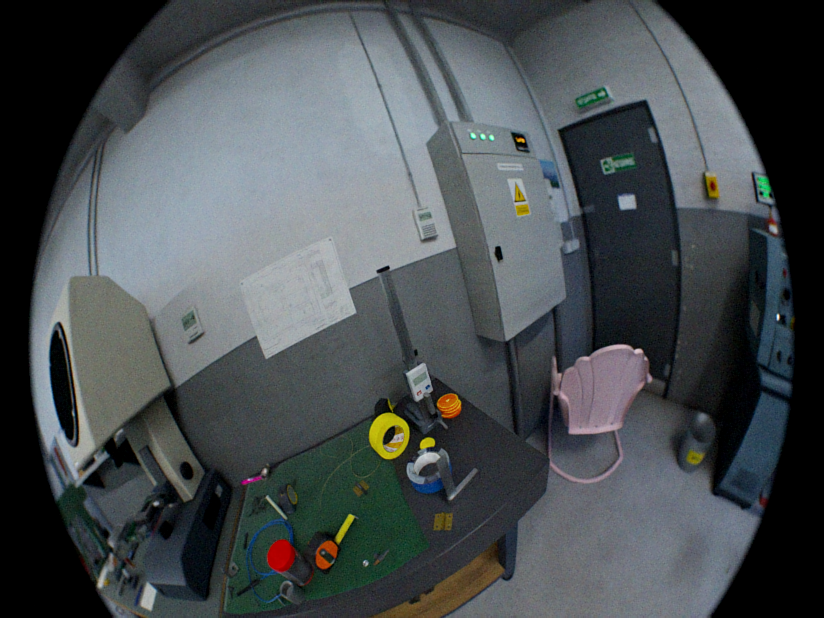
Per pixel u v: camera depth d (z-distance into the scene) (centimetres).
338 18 49.4
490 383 124.8
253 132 56.4
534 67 92.3
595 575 49.8
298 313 79.6
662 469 64.7
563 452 126.4
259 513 53.4
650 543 39.8
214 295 64.1
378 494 54.3
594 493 88.6
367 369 94.7
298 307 79.3
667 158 45.8
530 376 140.4
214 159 51.5
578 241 140.3
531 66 93.7
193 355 62.5
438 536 39.1
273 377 79.1
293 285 77.1
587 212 129.3
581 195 127.3
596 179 108.1
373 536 42.8
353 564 36.5
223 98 43.0
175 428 53.6
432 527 41.6
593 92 65.7
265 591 28.3
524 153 85.1
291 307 78.1
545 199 94.5
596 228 127.6
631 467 83.7
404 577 32.5
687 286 65.6
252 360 74.6
